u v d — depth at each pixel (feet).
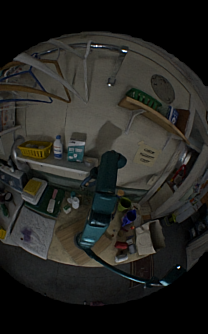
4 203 1.148
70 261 0.812
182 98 0.529
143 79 0.629
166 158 1.590
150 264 1.468
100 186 0.629
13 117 0.899
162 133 1.246
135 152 1.588
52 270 1.098
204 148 1.257
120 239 1.438
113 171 0.722
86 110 1.156
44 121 1.235
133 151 1.579
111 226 1.743
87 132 1.404
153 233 1.230
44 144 1.420
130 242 1.309
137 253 1.045
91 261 0.901
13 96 0.599
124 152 1.609
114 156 0.794
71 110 1.149
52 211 1.560
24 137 1.399
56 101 1.014
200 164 1.638
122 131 1.354
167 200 3.829
